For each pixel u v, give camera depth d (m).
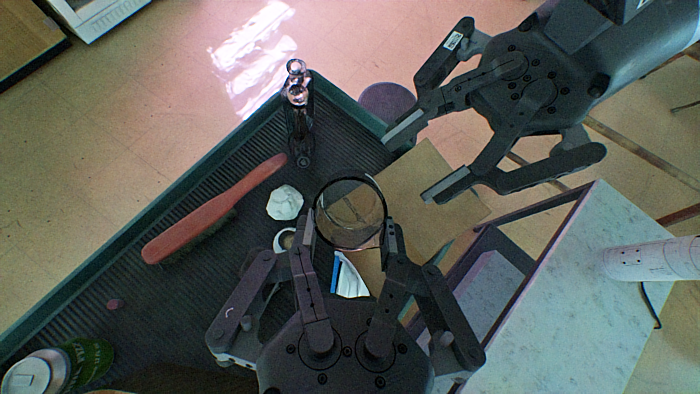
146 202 1.338
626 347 0.688
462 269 1.251
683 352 1.398
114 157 1.386
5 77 1.339
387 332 0.132
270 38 1.701
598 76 0.169
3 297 1.163
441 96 0.205
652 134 1.797
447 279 1.247
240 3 1.757
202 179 0.578
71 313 0.483
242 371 0.484
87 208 1.302
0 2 1.173
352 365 0.127
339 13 1.819
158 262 0.473
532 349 0.663
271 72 1.630
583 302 0.710
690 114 1.884
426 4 1.927
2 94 1.420
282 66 1.650
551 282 0.717
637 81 1.923
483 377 0.634
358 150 0.634
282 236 0.386
